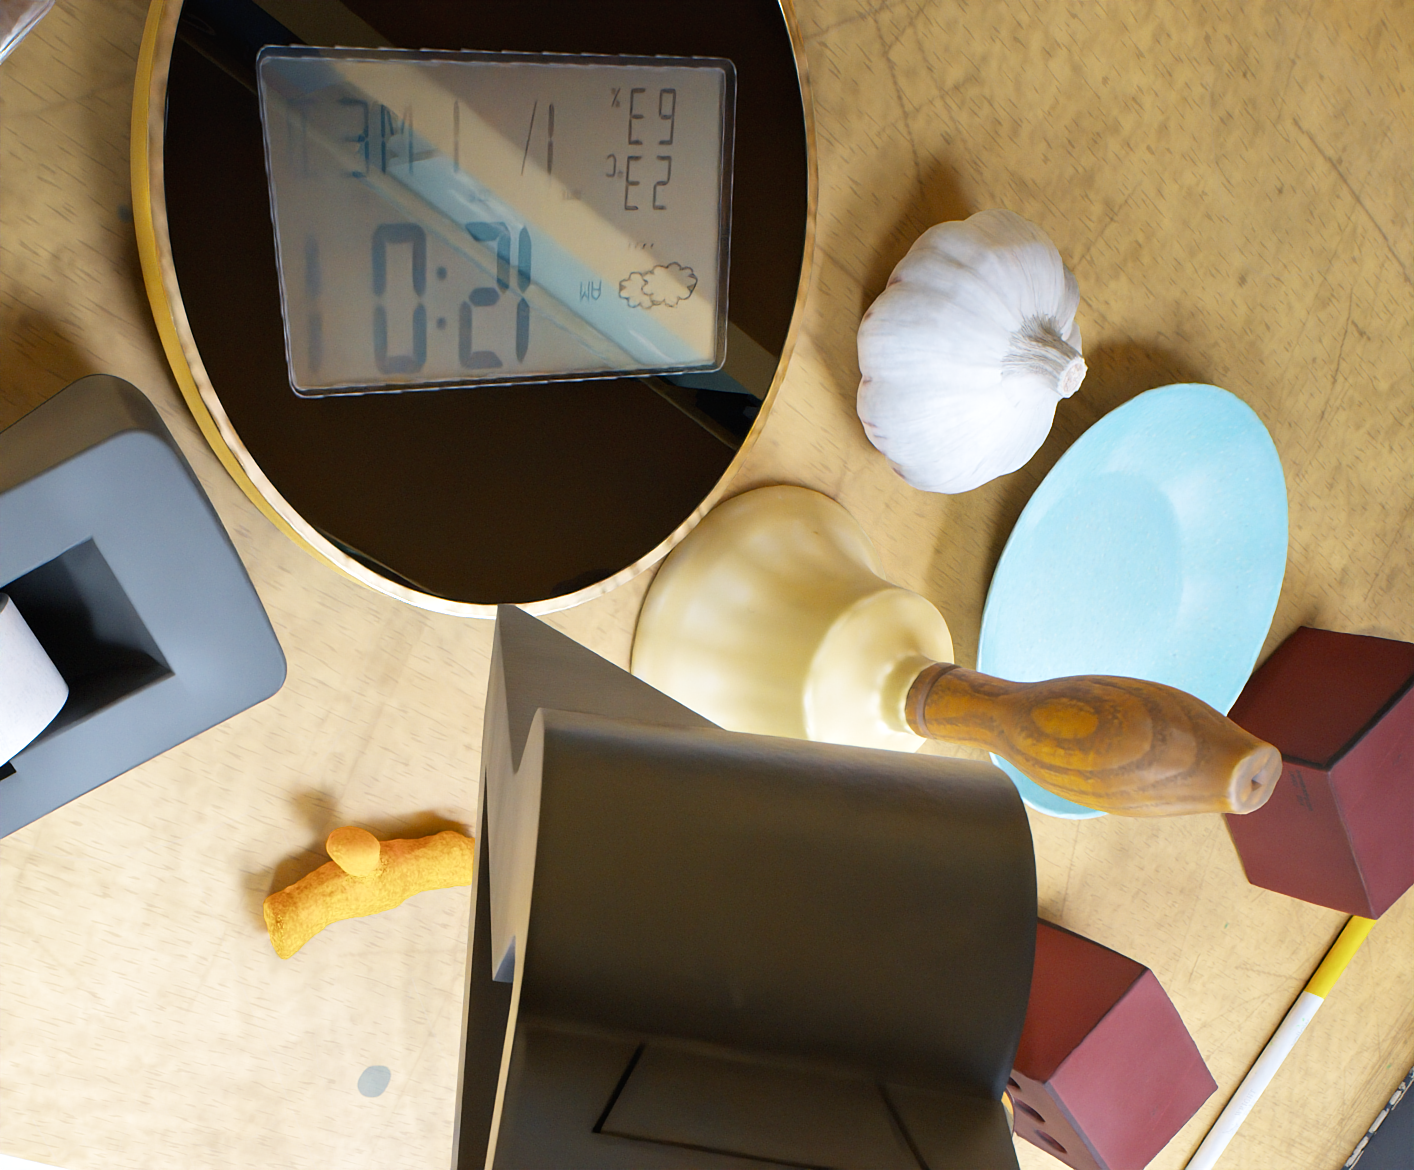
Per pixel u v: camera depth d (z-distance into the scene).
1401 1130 0.607
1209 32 0.344
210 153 0.250
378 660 0.328
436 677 0.336
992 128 0.332
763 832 0.051
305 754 0.331
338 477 0.284
